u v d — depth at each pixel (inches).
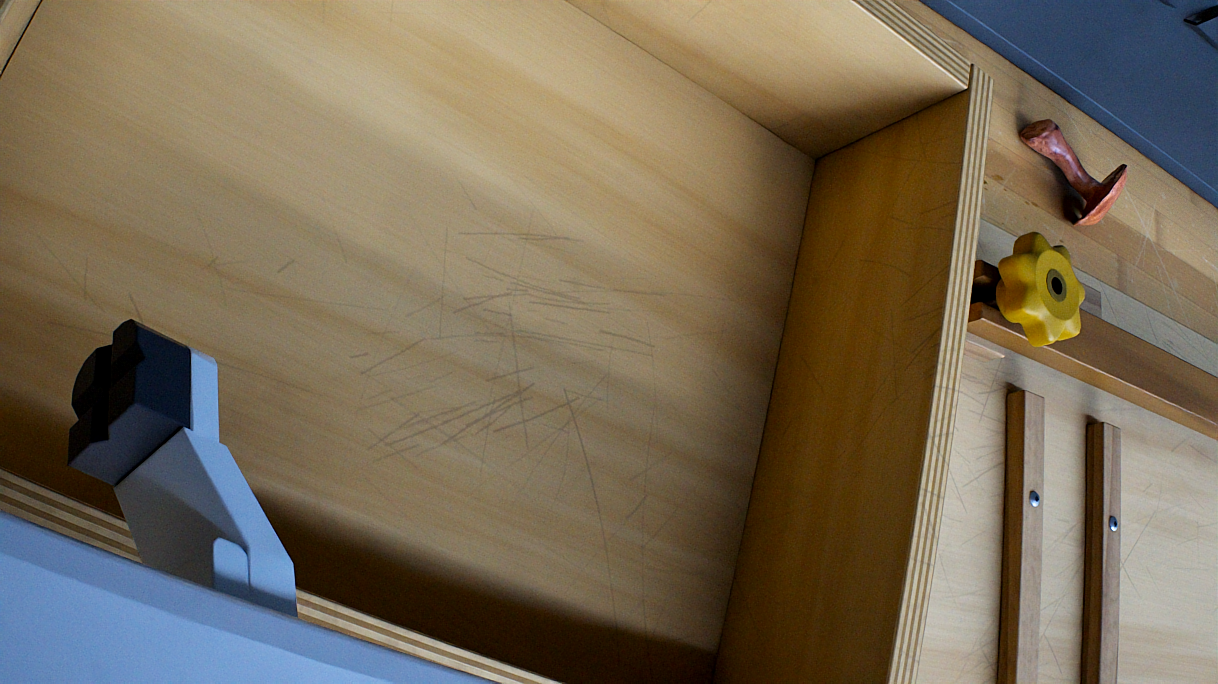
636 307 16.11
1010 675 18.27
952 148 16.11
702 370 16.50
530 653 14.09
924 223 15.94
